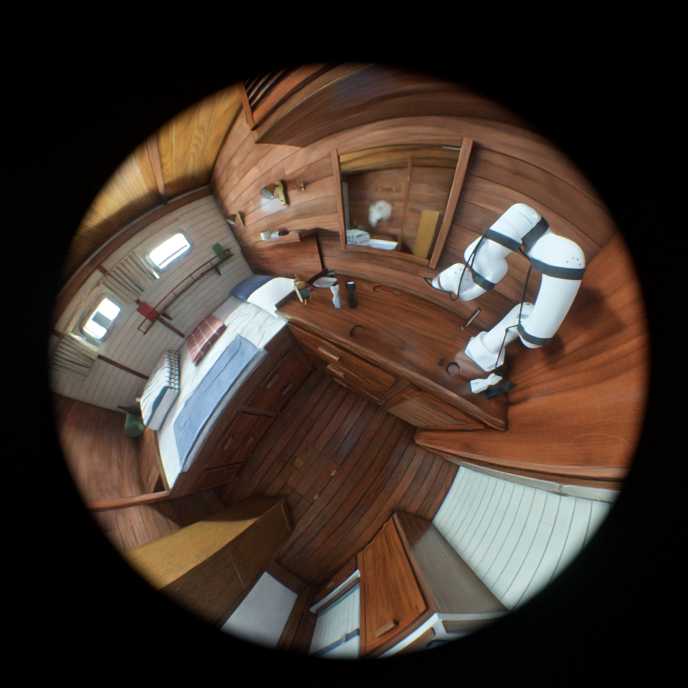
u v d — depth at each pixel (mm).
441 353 420
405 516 586
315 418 1139
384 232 410
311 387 1294
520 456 153
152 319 469
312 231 515
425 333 469
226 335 808
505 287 281
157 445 344
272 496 754
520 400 241
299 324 545
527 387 229
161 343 637
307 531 590
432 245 354
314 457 961
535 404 178
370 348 450
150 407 370
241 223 622
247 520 373
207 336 800
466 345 429
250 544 243
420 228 325
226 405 566
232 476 700
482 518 277
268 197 348
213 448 514
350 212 386
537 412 162
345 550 485
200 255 654
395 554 278
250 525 336
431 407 476
